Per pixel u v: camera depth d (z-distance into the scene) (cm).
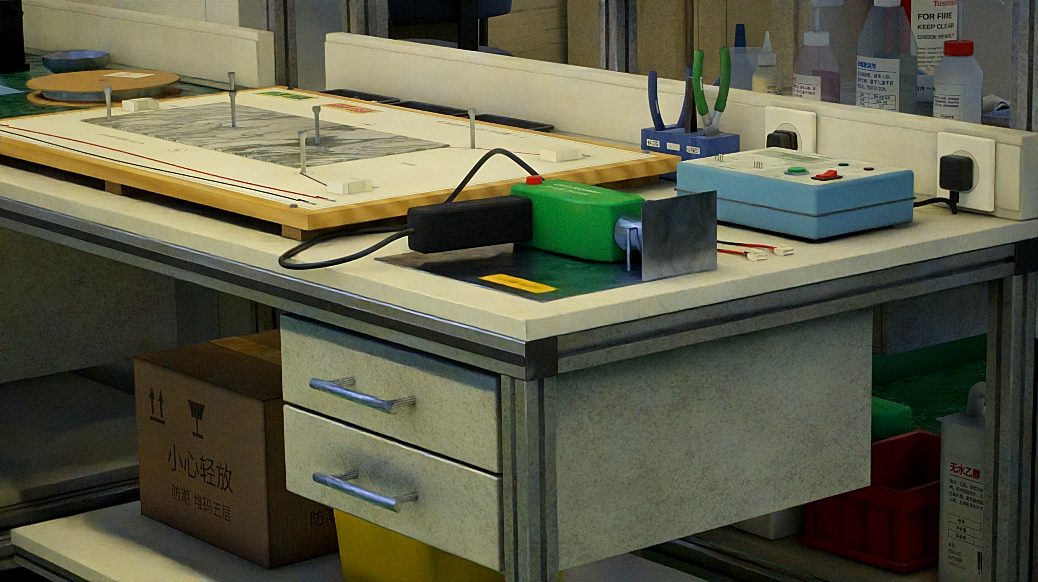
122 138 348.5
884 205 295.3
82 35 450.2
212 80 419.3
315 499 293.5
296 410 293.9
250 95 385.9
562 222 284.5
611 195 283.9
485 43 734.2
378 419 281.2
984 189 302.8
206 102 379.7
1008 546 308.9
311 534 363.0
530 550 261.9
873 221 294.6
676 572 355.4
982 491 341.9
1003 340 304.4
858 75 346.4
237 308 441.8
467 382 267.6
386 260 284.7
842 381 293.7
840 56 516.9
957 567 347.6
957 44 332.6
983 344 557.0
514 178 313.5
